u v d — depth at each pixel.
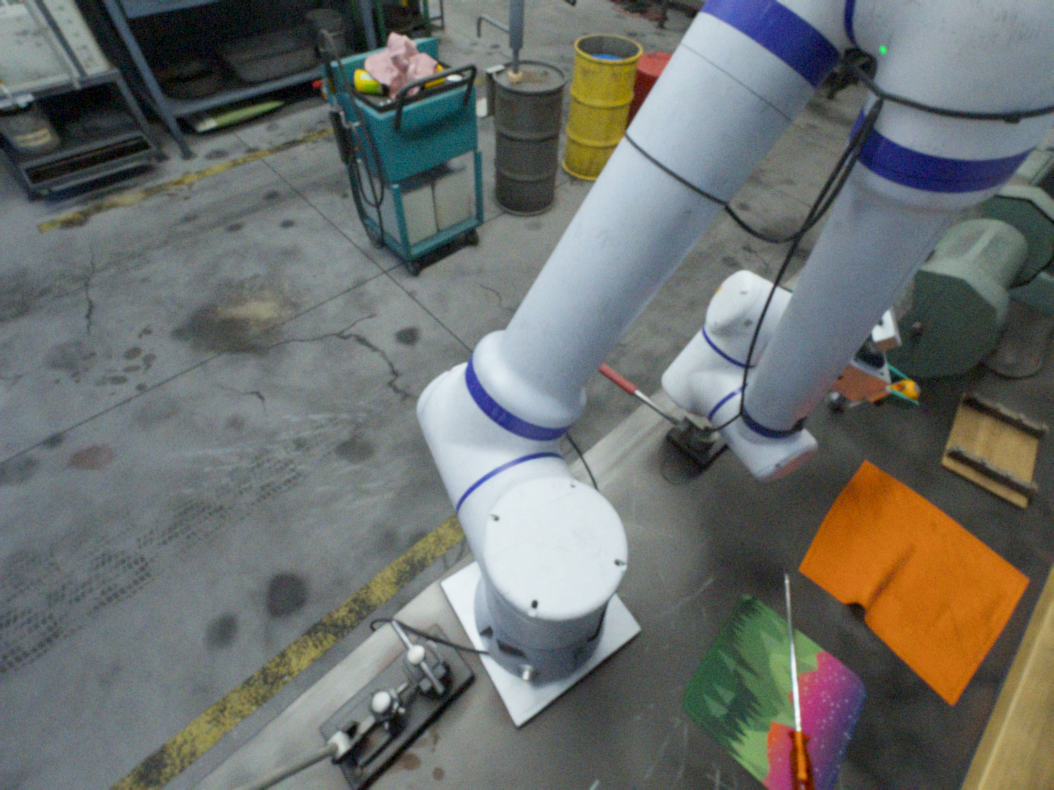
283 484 1.837
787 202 3.090
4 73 2.459
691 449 0.932
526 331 0.554
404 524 1.765
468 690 0.704
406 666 0.620
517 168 2.681
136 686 1.445
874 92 0.343
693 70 0.399
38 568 1.629
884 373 0.756
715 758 0.668
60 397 2.028
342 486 1.843
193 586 1.614
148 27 3.139
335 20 3.415
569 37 4.591
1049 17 0.265
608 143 2.970
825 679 0.728
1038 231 1.032
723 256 2.744
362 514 1.781
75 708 1.408
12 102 2.447
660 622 0.768
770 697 0.712
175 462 1.875
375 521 1.768
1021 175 1.352
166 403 2.031
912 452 0.971
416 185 2.276
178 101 3.113
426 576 1.661
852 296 0.463
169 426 1.967
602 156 3.032
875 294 0.455
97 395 2.041
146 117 3.400
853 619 0.781
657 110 0.425
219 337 2.251
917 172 0.349
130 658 1.486
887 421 1.013
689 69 0.402
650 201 0.443
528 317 0.552
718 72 0.388
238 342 2.238
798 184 3.220
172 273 2.493
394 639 0.739
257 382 2.111
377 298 2.443
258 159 3.151
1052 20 0.265
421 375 2.167
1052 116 0.311
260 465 1.881
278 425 1.989
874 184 0.375
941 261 0.901
